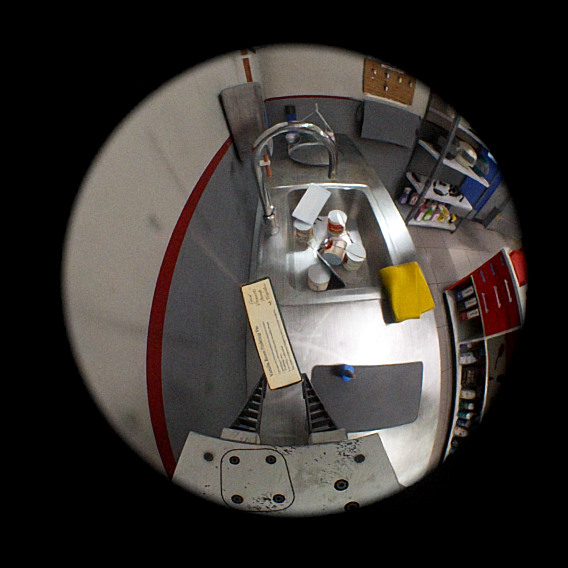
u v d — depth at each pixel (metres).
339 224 0.679
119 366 0.078
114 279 0.090
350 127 0.960
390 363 0.375
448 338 1.104
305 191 0.668
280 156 0.805
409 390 0.331
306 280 0.674
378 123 0.811
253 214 0.589
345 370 0.328
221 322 0.314
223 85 0.201
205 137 0.216
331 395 0.359
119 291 0.096
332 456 0.060
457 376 0.852
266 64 0.440
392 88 0.504
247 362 0.409
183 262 0.206
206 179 0.253
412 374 0.349
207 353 0.245
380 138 0.938
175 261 0.188
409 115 0.650
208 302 0.272
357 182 0.663
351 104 0.754
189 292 0.218
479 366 0.663
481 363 0.774
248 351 0.421
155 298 0.148
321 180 0.676
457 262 1.402
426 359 0.360
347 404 0.344
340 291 0.466
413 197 1.499
